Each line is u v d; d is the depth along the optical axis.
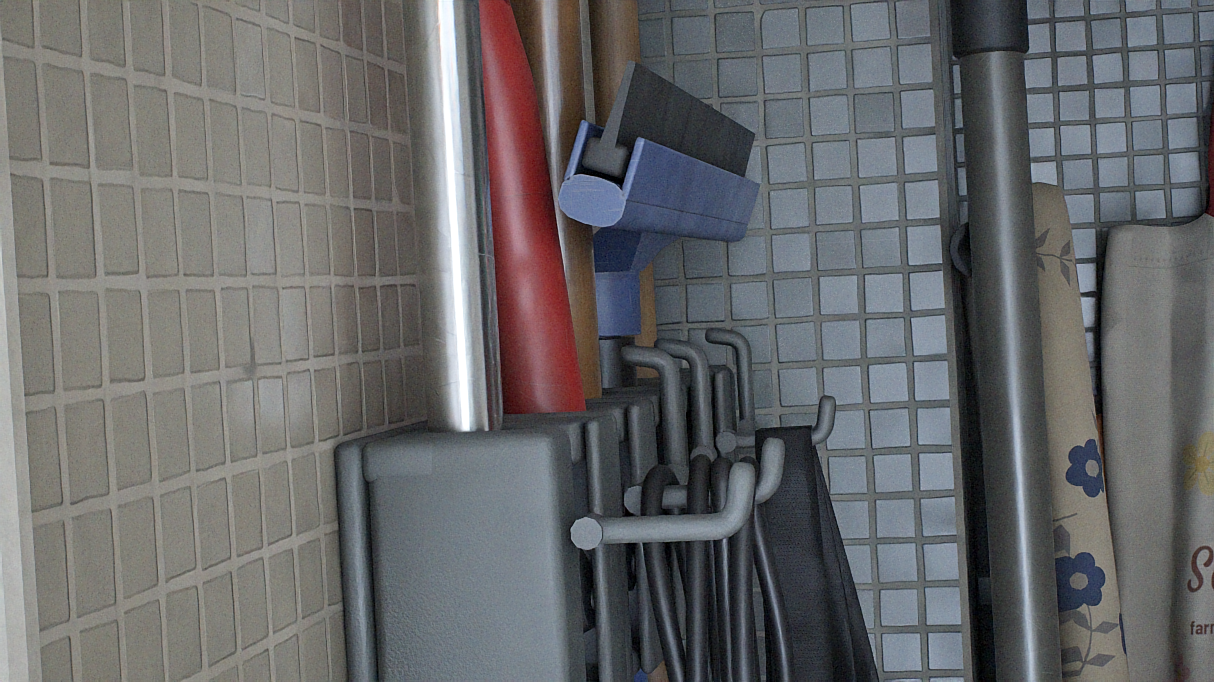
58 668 0.399
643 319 0.890
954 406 1.025
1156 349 1.302
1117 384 1.292
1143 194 1.333
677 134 0.755
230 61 0.508
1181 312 1.296
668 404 0.725
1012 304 0.955
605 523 0.568
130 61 0.448
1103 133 1.336
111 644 0.423
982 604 1.360
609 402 0.719
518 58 0.674
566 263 0.741
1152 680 1.284
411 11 0.594
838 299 1.031
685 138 0.776
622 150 0.648
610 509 0.636
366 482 0.572
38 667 0.391
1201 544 1.260
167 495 0.455
